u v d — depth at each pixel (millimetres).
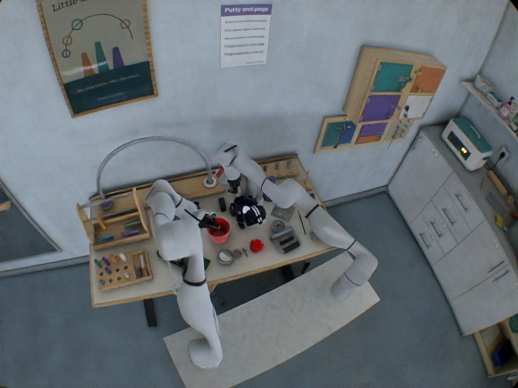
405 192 2319
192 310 692
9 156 1010
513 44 1151
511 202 1476
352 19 1083
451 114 1956
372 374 1609
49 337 1537
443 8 1072
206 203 1497
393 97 1384
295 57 1198
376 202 2549
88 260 1964
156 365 1582
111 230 1337
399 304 1945
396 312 1904
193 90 1185
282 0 942
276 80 1280
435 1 1030
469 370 1524
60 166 1214
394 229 2376
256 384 1569
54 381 1331
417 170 2112
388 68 1201
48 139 1063
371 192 2555
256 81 1252
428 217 2075
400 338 1771
